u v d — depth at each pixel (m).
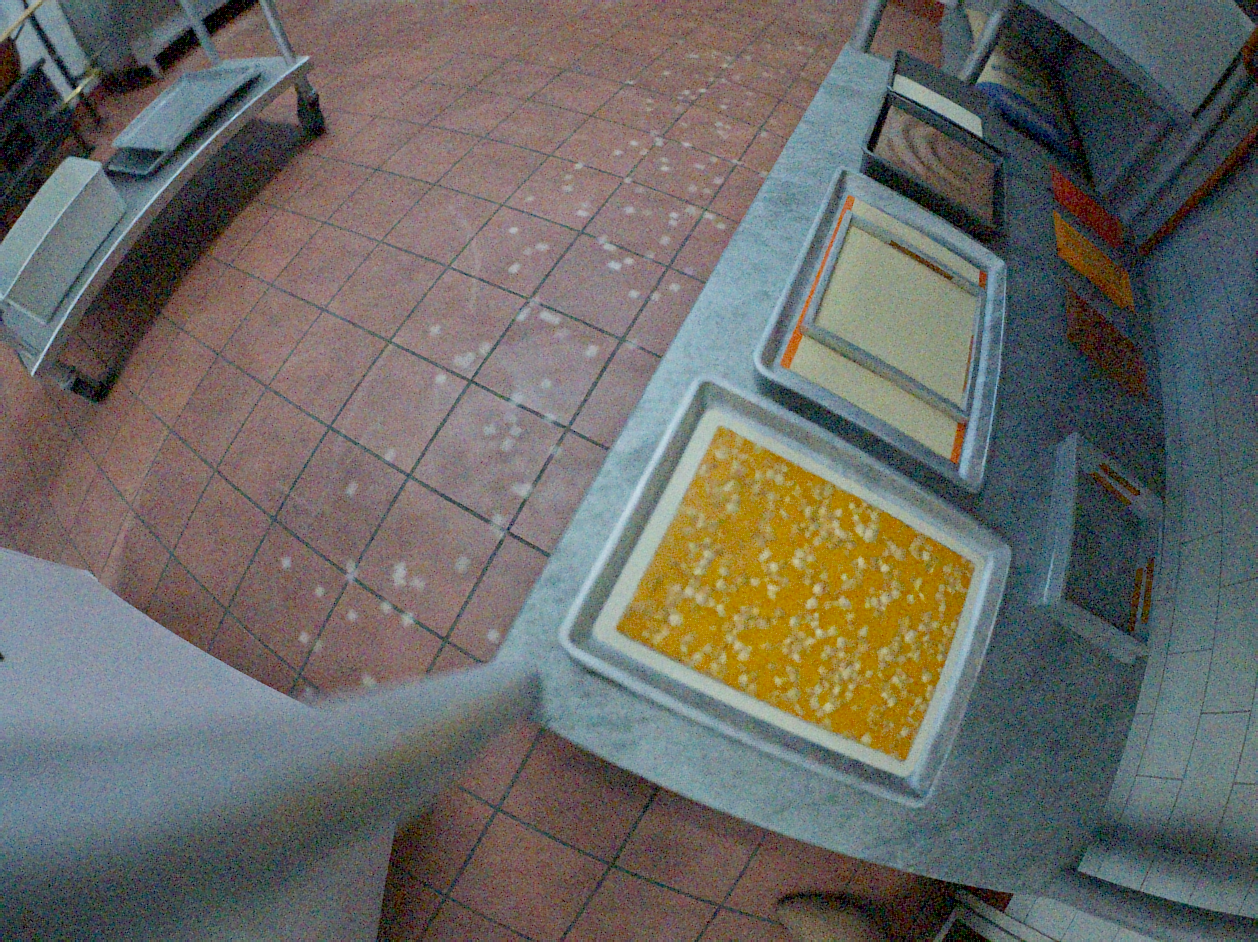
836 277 0.479
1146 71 0.365
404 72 0.937
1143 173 0.574
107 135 1.013
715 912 0.487
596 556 0.399
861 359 0.443
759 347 0.428
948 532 0.403
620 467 0.420
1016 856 0.312
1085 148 0.832
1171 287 0.497
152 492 0.626
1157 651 0.375
